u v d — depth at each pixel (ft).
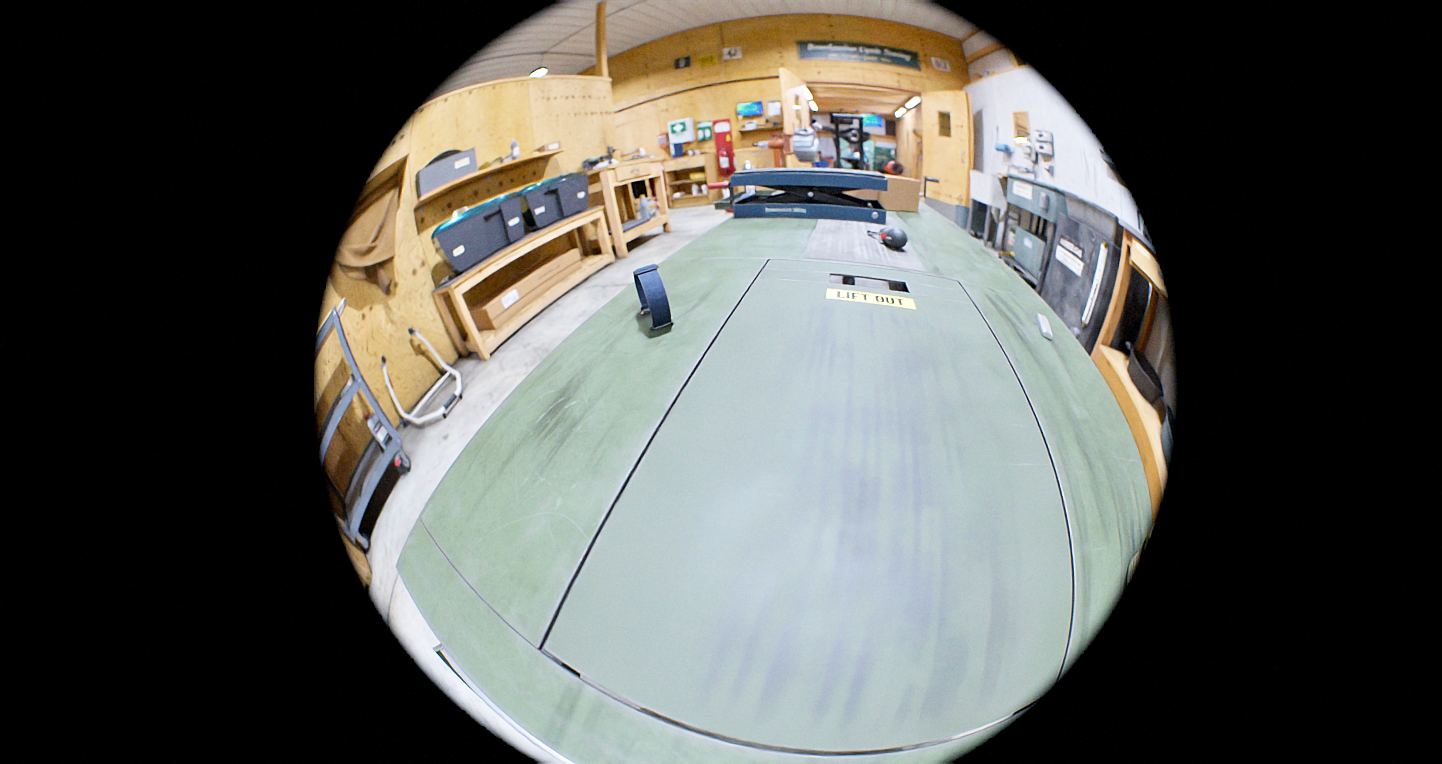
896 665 0.296
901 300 1.130
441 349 4.596
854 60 8.182
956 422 0.648
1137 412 1.509
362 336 2.340
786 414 0.729
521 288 5.504
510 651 0.298
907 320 1.013
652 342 1.023
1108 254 1.882
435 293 3.953
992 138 6.633
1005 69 3.059
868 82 8.955
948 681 0.241
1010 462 0.532
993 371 0.770
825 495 0.558
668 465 0.644
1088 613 0.168
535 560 0.465
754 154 12.429
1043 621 0.239
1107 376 2.341
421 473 2.682
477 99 2.652
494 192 4.830
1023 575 0.336
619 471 0.637
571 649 0.336
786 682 0.308
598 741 0.191
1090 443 0.489
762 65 9.622
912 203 2.793
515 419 0.788
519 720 0.166
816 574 0.446
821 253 1.596
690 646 0.363
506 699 0.199
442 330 4.547
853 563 0.449
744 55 9.296
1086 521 0.343
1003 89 3.920
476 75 3.669
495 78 5.364
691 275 1.473
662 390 0.831
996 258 1.676
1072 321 3.298
